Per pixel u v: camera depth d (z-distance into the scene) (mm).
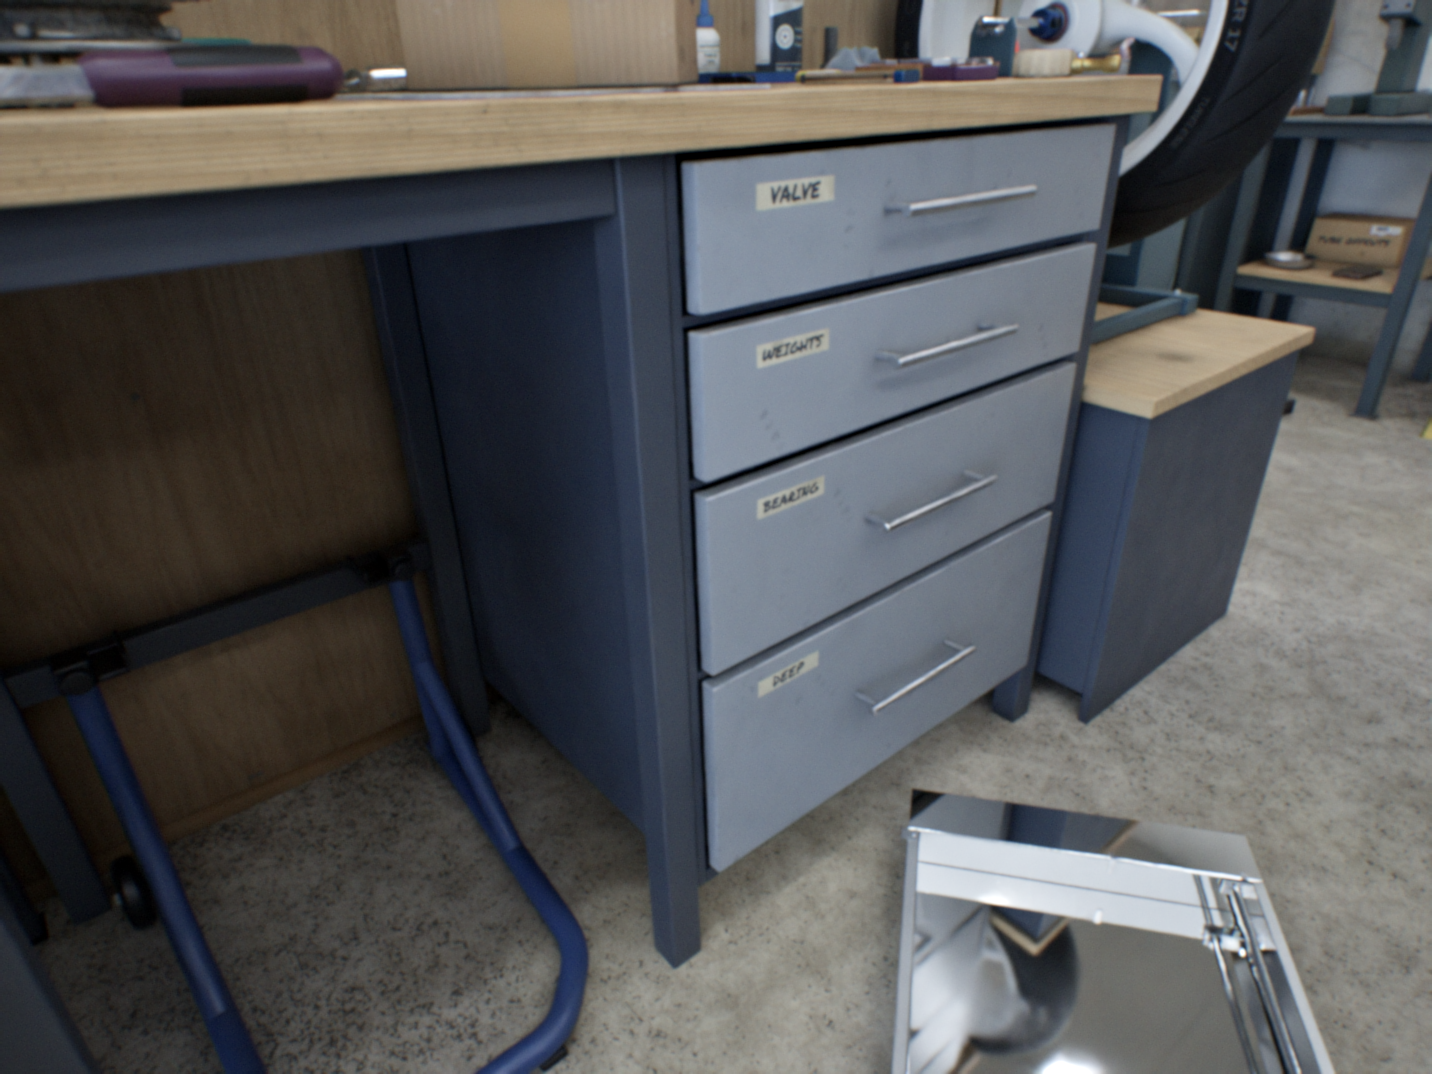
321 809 1236
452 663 1292
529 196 585
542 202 592
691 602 814
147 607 1056
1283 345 1330
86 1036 946
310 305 1057
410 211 540
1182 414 1190
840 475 861
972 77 865
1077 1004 953
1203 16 2968
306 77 530
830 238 744
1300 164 2889
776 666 900
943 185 812
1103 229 1045
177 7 884
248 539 1104
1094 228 1002
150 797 1135
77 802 1081
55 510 963
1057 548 1298
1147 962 996
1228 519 1455
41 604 985
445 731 1151
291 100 534
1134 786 1241
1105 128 948
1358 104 2367
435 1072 904
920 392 898
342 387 1114
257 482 1087
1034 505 1135
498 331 927
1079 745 1319
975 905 1069
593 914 1070
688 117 607
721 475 757
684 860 940
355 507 1178
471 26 627
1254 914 1008
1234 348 1304
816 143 1264
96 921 1077
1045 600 1289
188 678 1115
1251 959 997
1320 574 1743
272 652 1173
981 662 1190
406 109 491
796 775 993
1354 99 2339
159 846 967
